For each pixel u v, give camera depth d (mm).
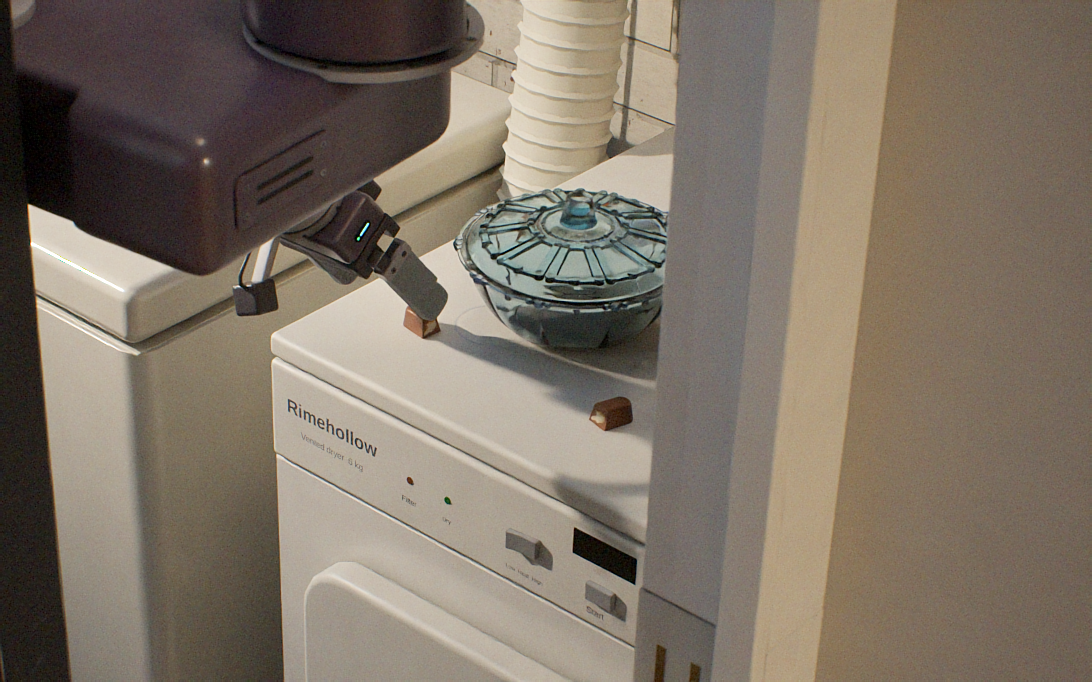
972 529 1105
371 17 1181
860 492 1143
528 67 2159
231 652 2227
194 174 1135
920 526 1126
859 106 1023
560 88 2150
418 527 1860
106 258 1988
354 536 1928
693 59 1040
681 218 1082
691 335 1107
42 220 2042
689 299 1099
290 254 2079
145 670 2168
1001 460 1077
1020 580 1097
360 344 1880
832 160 1022
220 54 1217
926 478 1112
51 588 1315
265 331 2092
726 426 1115
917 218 1055
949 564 1123
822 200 1029
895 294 1081
